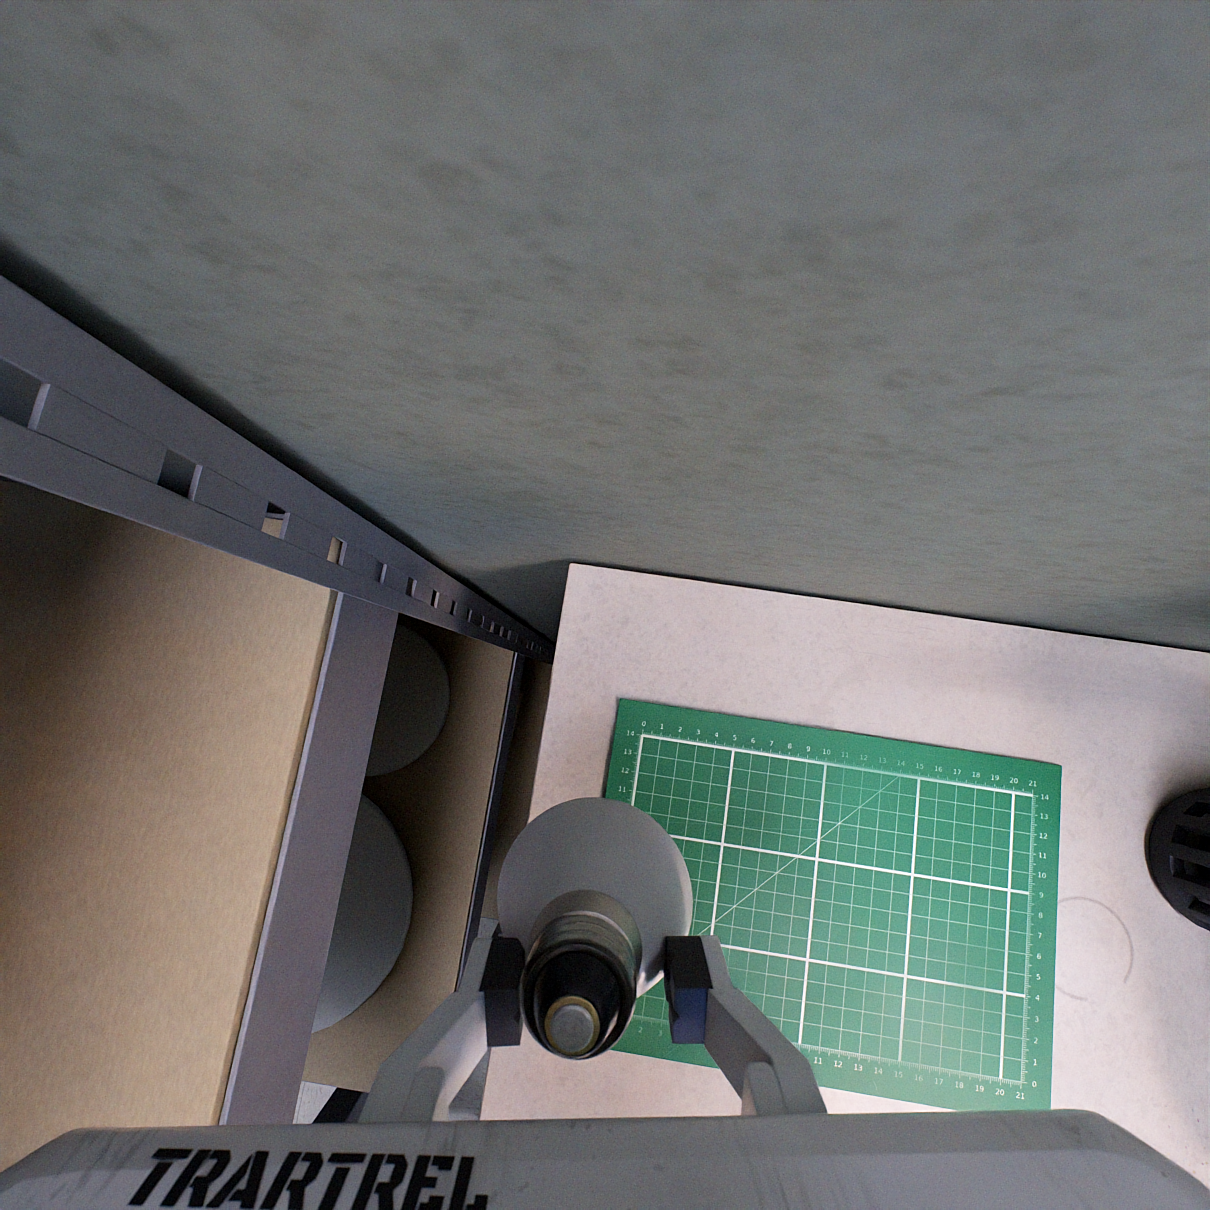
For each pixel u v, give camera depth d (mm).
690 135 59
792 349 92
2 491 227
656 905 130
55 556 223
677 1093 236
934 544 176
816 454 128
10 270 102
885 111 54
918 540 175
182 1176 74
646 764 253
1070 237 65
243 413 153
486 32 53
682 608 267
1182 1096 233
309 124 65
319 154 68
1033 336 81
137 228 86
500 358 107
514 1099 237
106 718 213
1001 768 251
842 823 248
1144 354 81
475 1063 113
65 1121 193
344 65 58
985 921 242
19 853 206
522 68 55
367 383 125
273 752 210
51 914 203
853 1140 80
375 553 240
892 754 253
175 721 212
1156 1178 75
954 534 165
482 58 55
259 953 204
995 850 246
